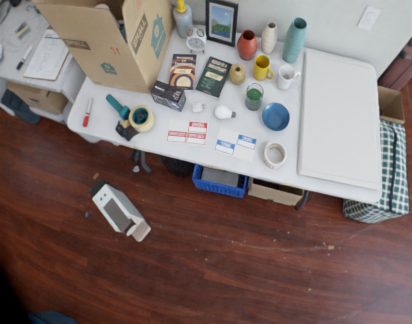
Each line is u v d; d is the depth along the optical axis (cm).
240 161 103.4
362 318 144.5
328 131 108.6
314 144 105.9
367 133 109.2
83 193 165.6
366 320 144.0
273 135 108.6
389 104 194.9
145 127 102.5
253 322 142.4
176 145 104.6
